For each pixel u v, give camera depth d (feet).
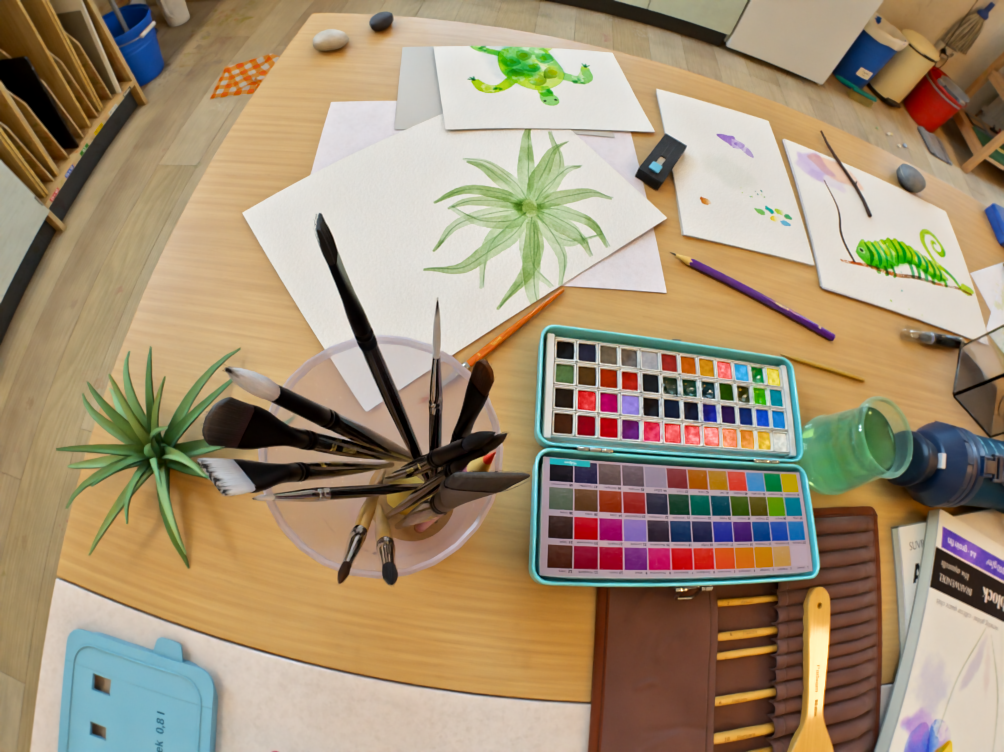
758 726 0.836
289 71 1.379
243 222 1.154
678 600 0.927
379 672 0.846
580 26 5.507
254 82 4.598
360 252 1.146
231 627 0.838
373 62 1.418
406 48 1.457
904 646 0.902
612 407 1.039
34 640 2.547
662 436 1.024
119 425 0.826
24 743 2.246
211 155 4.187
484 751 0.809
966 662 0.852
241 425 0.416
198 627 0.827
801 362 1.172
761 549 0.919
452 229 1.191
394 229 1.176
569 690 0.867
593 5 5.643
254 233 1.138
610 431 1.020
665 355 1.096
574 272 1.184
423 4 5.393
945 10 4.885
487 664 0.873
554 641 0.900
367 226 1.173
